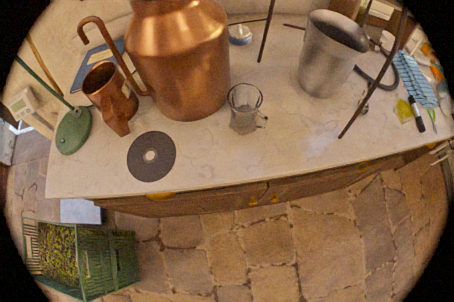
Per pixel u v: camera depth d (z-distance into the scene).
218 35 0.300
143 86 0.528
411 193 1.184
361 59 0.550
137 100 0.495
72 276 0.658
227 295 1.052
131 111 0.478
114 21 0.558
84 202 1.196
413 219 1.102
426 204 1.125
